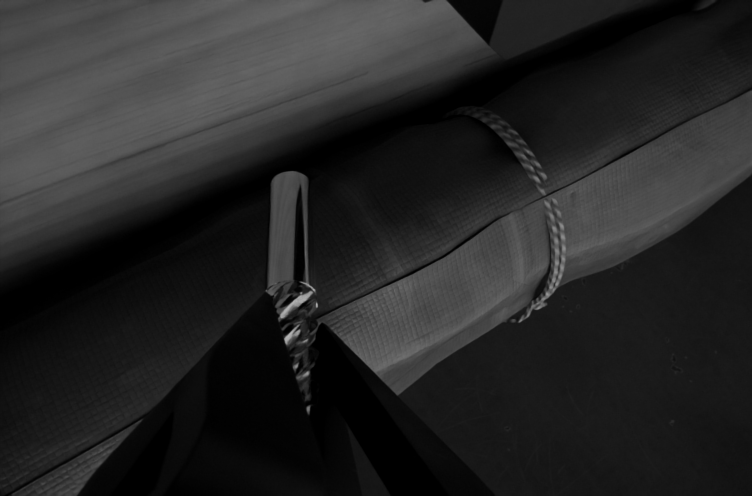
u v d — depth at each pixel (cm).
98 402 18.9
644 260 45.0
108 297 20.7
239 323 10.6
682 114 26.2
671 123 25.8
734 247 46.7
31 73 16.1
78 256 23.5
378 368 22.4
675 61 27.0
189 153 22.3
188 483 6.4
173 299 20.5
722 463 37.5
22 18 14.7
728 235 47.3
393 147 23.8
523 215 23.7
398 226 21.6
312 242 15.9
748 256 46.4
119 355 19.5
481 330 27.6
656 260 45.1
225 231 22.2
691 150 26.5
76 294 21.6
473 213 22.5
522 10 17.3
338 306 20.9
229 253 21.5
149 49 17.6
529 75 27.7
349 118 26.2
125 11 16.2
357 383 12.8
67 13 15.3
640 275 44.2
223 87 20.6
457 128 25.3
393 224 21.7
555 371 39.4
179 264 21.6
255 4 18.5
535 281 26.0
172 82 19.1
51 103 17.2
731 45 28.6
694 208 29.9
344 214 21.8
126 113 19.1
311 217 16.7
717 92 27.1
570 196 24.7
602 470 36.3
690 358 41.1
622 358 40.5
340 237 21.4
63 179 19.9
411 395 37.3
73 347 19.4
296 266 14.7
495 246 23.0
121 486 9.3
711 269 45.3
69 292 21.9
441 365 38.6
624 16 33.0
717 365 41.1
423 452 10.9
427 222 21.8
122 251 24.9
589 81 26.3
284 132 24.4
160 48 17.8
